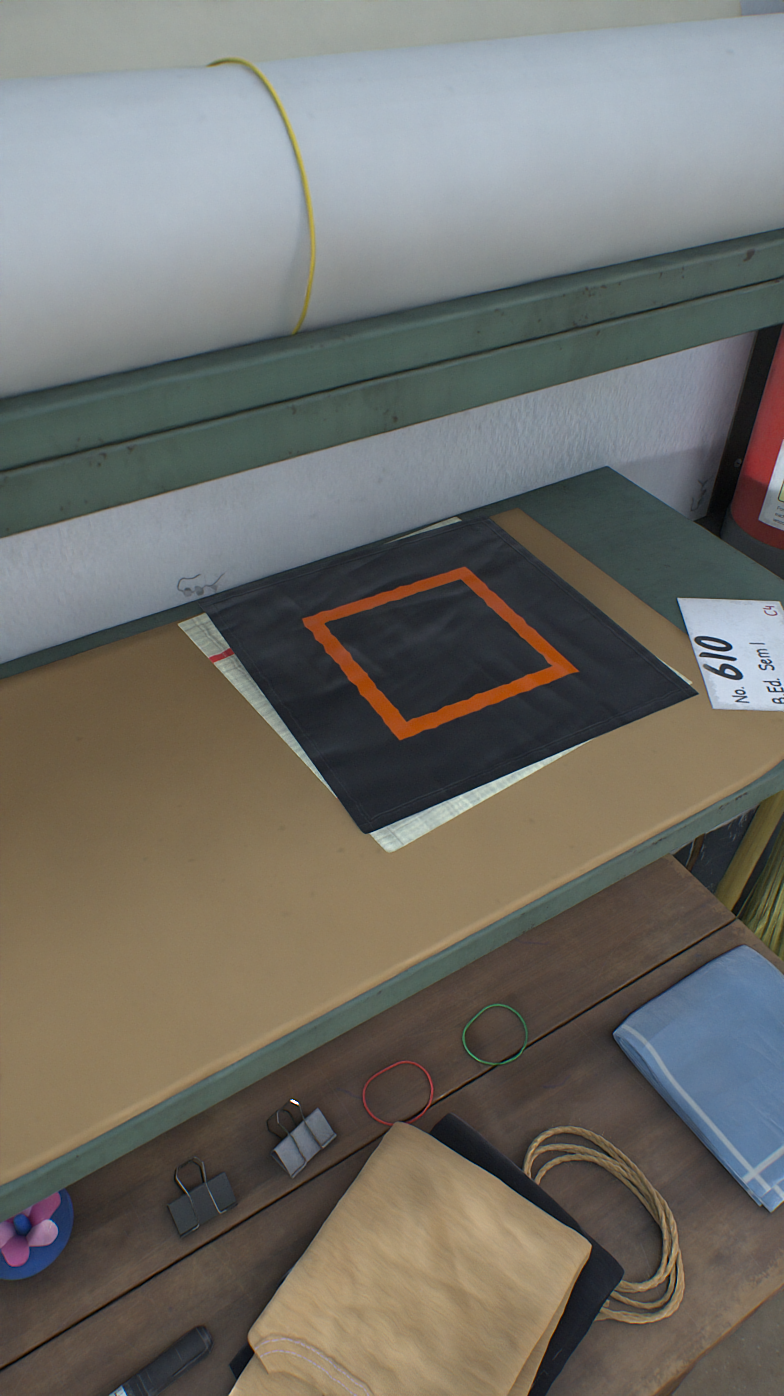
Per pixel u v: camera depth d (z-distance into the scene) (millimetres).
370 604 626
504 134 301
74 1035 407
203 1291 635
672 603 638
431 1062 754
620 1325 626
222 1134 710
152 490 299
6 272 243
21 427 266
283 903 458
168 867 472
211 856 477
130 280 260
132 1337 615
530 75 308
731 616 627
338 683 569
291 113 272
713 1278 647
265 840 485
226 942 442
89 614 595
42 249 245
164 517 584
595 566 666
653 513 719
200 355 293
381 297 314
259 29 367
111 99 254
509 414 685
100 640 597
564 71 314
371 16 387
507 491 729
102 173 248
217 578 632
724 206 362
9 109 243
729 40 350
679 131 334
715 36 349
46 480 279
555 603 631
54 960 433
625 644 602
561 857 482
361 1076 744
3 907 453
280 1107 725
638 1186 683
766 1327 1282
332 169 276
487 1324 606
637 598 640
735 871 1164
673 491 839
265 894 462
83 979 426
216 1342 614
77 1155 373
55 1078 394
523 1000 794
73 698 558
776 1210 680
